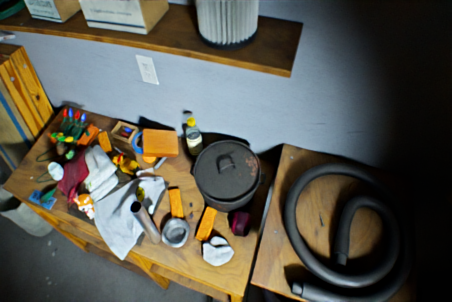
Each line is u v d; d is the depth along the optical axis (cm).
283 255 79.6
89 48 101.8
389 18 58.1
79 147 121.0
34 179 115.0
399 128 79.4
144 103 116.1
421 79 65.5
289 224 81.3
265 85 86.2
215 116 106.1
